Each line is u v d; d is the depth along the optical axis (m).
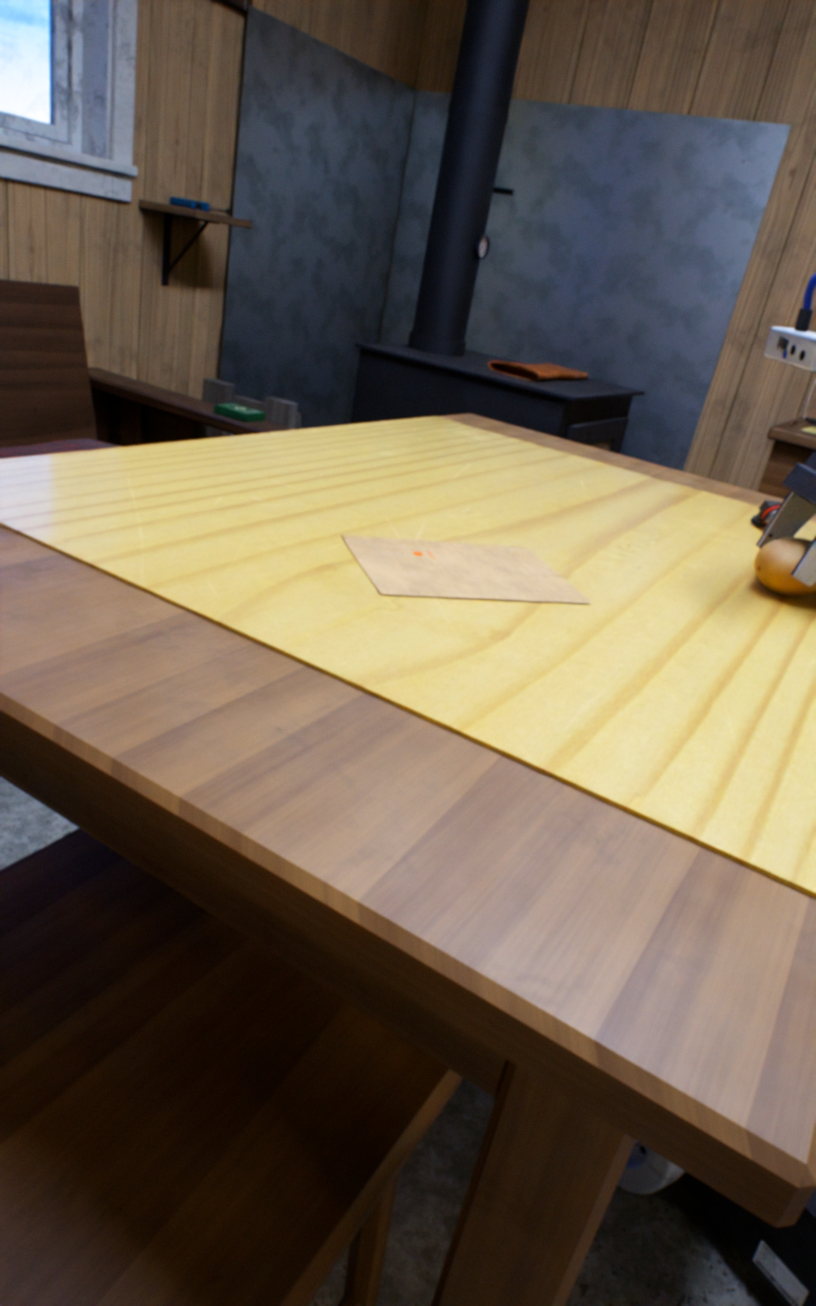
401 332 3.091
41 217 1.917
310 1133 0.545
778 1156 0.260
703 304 2.548
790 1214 0.262
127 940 0.662
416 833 0.372
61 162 1.896
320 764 0.408
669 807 0.422
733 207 2.436
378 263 2.978
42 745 0.401
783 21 2.283
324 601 0.587
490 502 0.925
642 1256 0.959
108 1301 0.443
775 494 2.175
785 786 0.463
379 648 0.532
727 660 0.619
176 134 2.134
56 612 0.506
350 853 0.352
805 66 2.280
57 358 1.962
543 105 2.623
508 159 2.723
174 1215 0.487
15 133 1.884
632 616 0.670
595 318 2.722
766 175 2.373
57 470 0.755
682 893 0.366
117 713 0.417
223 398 2.397
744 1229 0.934
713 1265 0.963
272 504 0.775
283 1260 0.475
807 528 1.095
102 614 0.514
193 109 2.149
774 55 2.309
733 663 0.616
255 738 0.419
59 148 1.865
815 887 0.383
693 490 1.194
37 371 1.924
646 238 2.578
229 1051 0.589
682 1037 0.294
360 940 0.325
